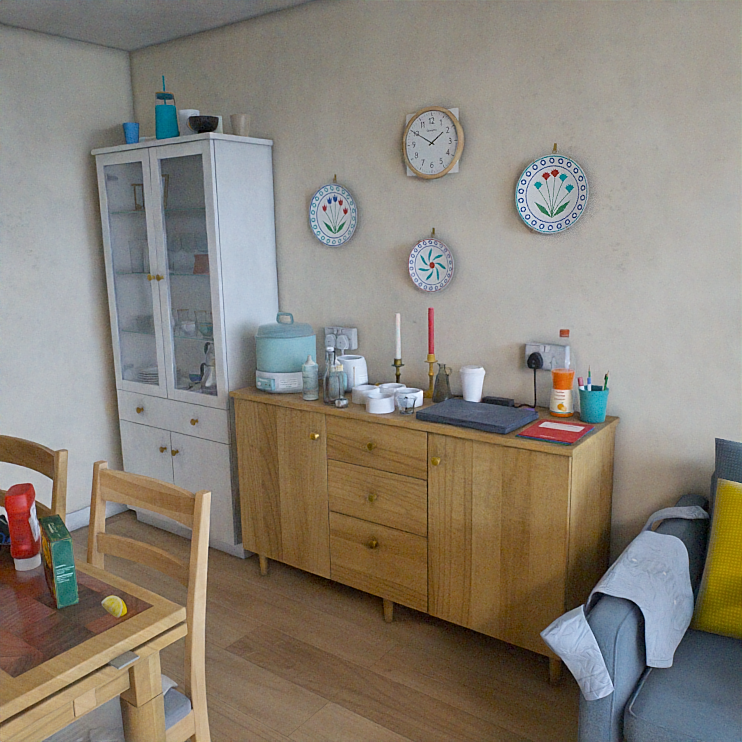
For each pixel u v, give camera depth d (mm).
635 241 2181
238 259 2907
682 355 2154
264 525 2809
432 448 2262
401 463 2347
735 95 1957
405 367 2777
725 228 2027
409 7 2507
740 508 1758
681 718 1429
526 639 2171
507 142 2374
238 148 2849
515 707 2109
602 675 1457
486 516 2184
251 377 3034
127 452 3424
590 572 2243
